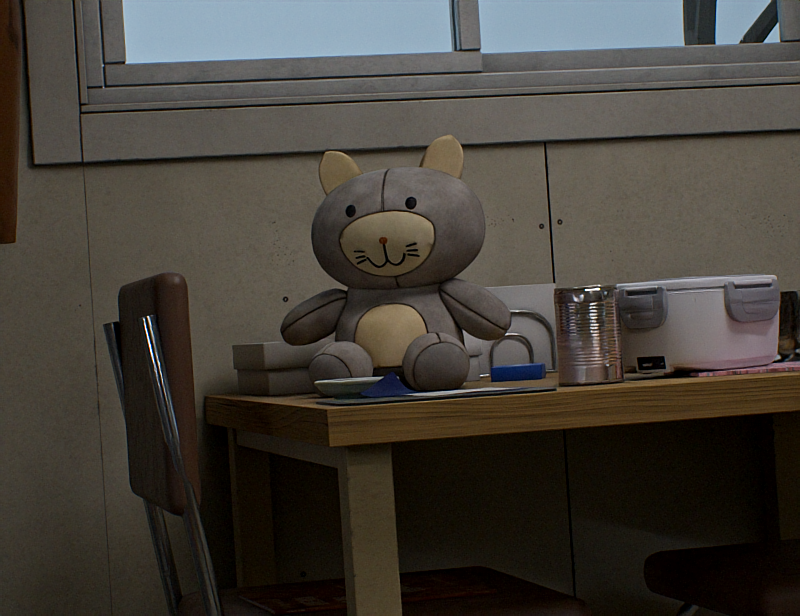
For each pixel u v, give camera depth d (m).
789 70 3.477
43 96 3.131
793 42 3.529
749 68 3.462
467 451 3.268
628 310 2.578
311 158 3.228
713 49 3.497
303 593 2.785
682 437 3.344
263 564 3.115
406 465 3.247
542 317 3.195
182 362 2.521
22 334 3.127
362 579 2.351
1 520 3.114
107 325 2.902
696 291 2.549
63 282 3.142
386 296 2.748
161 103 3.177
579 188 3.319
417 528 3.248
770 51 3.518
